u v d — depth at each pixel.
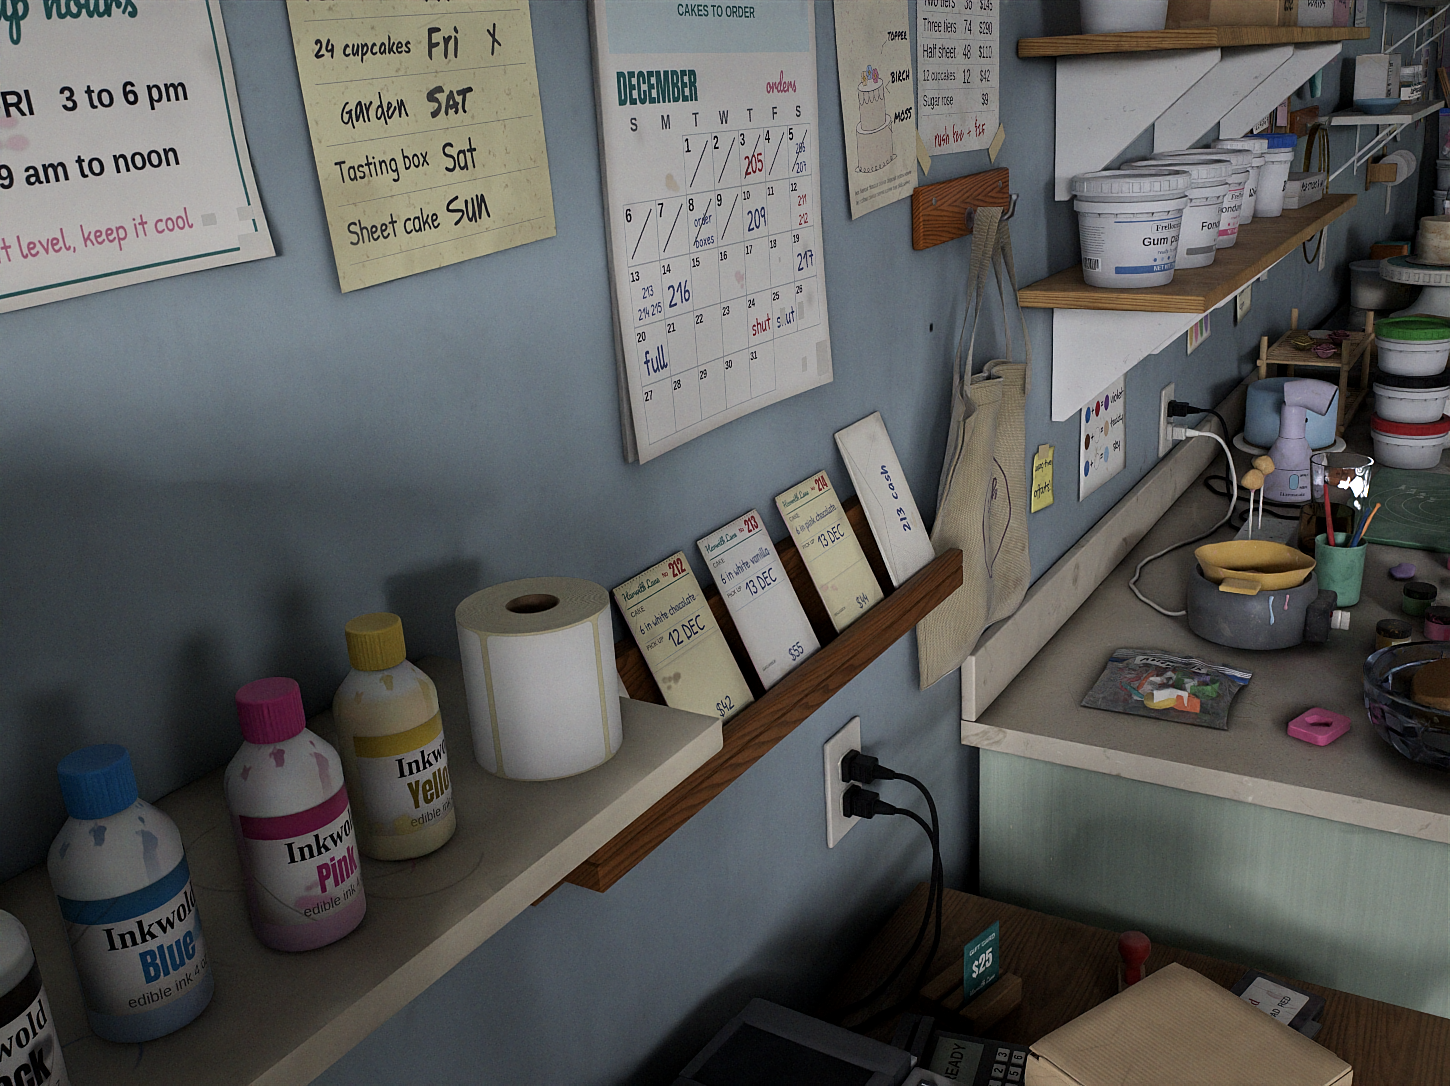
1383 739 1.504
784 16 1.069
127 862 0.469
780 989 1.293
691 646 1.017
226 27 0.648
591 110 0.891
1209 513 2.271
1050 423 1.772
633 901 1.053
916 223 1.329
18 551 0.591
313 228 0.708
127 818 0.476
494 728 0.658
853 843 1.397
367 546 0.769
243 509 0.692
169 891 0.482
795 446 1.186
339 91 0.709
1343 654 1.719
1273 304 2.995
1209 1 1.516
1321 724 1.536
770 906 1.254
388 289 0.759
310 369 0.718
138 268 0.622
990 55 1.450
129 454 0.632
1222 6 1.768
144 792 0.662
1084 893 1.609
